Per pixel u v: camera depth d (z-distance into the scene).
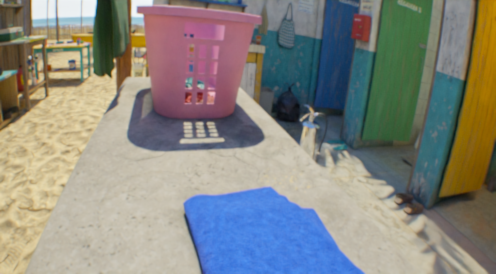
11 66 3.035
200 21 0.641
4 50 2.805
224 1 3.236
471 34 1.597
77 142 2.407
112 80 4.811
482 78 1.703
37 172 1.840
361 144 3.167
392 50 2.775
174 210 0.388
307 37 3.825
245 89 3.264
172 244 0.327
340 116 4.329
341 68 4.014
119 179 0.436
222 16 0.636
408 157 2.955
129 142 0.567
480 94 1.746
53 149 2.213
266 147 0.632
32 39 2.900
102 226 0.330
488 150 2.000
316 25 3.803
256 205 0.367
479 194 2.303
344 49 3.931
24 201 1.509
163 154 0.539
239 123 0.757
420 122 3.460
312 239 0.310
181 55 0.662
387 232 1.736
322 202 0.449
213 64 1.121
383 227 1.787
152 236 0.333
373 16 2.646
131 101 0.829
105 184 0.416
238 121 0.771
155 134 0.622
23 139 2.279
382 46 2.735
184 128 0.677
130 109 0.760
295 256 0.284
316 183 0.506
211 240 0.303
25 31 3.388
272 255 0.283
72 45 4.297
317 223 0.361
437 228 1.778
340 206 0.442
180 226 0.359
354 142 3.064
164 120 0.711
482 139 1.920
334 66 3.981
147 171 0.473
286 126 3.539
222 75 0.721
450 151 1.966
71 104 3.382
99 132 0.592
